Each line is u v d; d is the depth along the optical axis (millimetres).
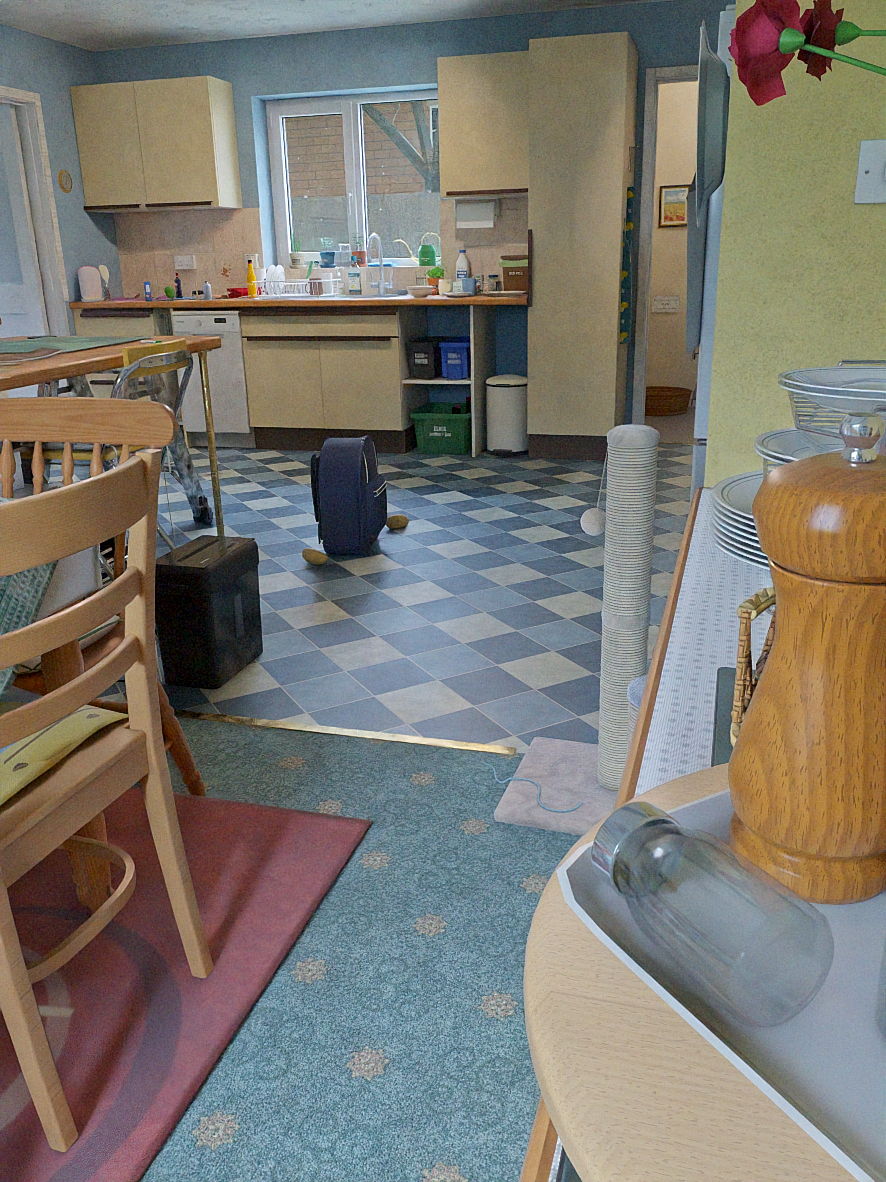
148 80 5835
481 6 5284
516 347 6066
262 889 1863
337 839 2011
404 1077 1442
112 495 1235
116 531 1247
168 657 2752
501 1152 1319
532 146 5113
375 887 1877
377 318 5638
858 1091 256
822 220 1456
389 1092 1417
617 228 5131
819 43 640
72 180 6074
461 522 4395
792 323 1513
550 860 1947
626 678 2051
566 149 5073
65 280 6054
